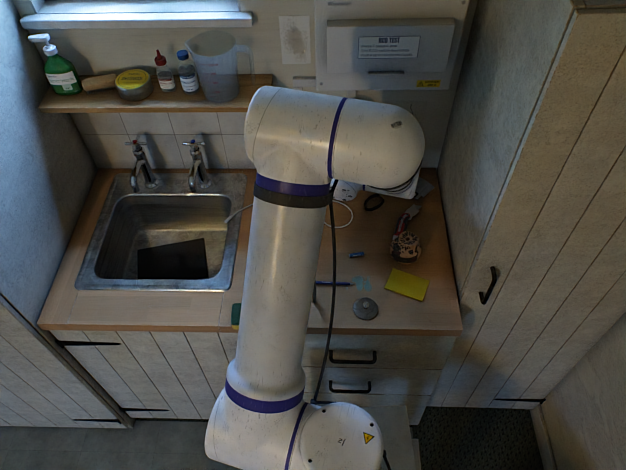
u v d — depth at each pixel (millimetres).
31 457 2058
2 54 1262
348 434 952
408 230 1553
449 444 2031
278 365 932
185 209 1727
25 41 1356
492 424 2072
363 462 921
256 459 972
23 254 1350
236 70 1441
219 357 1568
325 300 1414
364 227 1566
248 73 1448
